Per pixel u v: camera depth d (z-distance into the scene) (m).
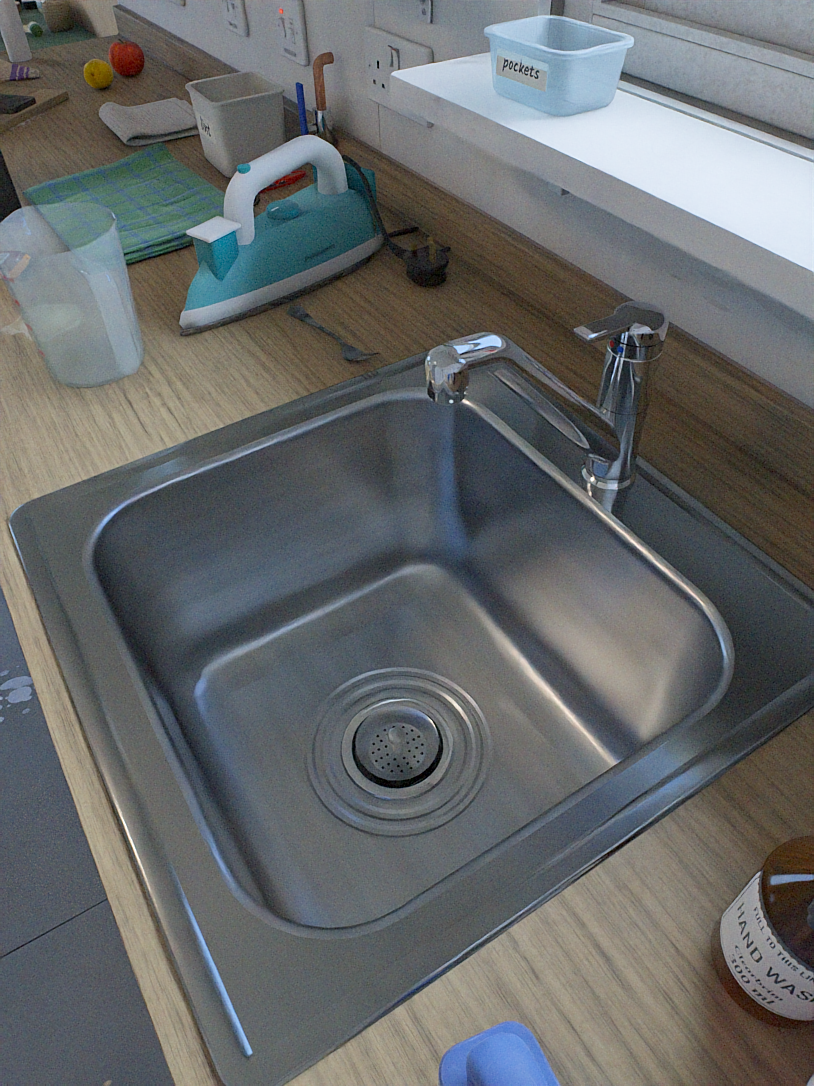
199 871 0.443
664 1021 0.385
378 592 0.904
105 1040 1.160
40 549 0.624
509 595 0.829
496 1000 0.394
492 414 0.734
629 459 0.635
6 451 0.715
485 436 0.746
